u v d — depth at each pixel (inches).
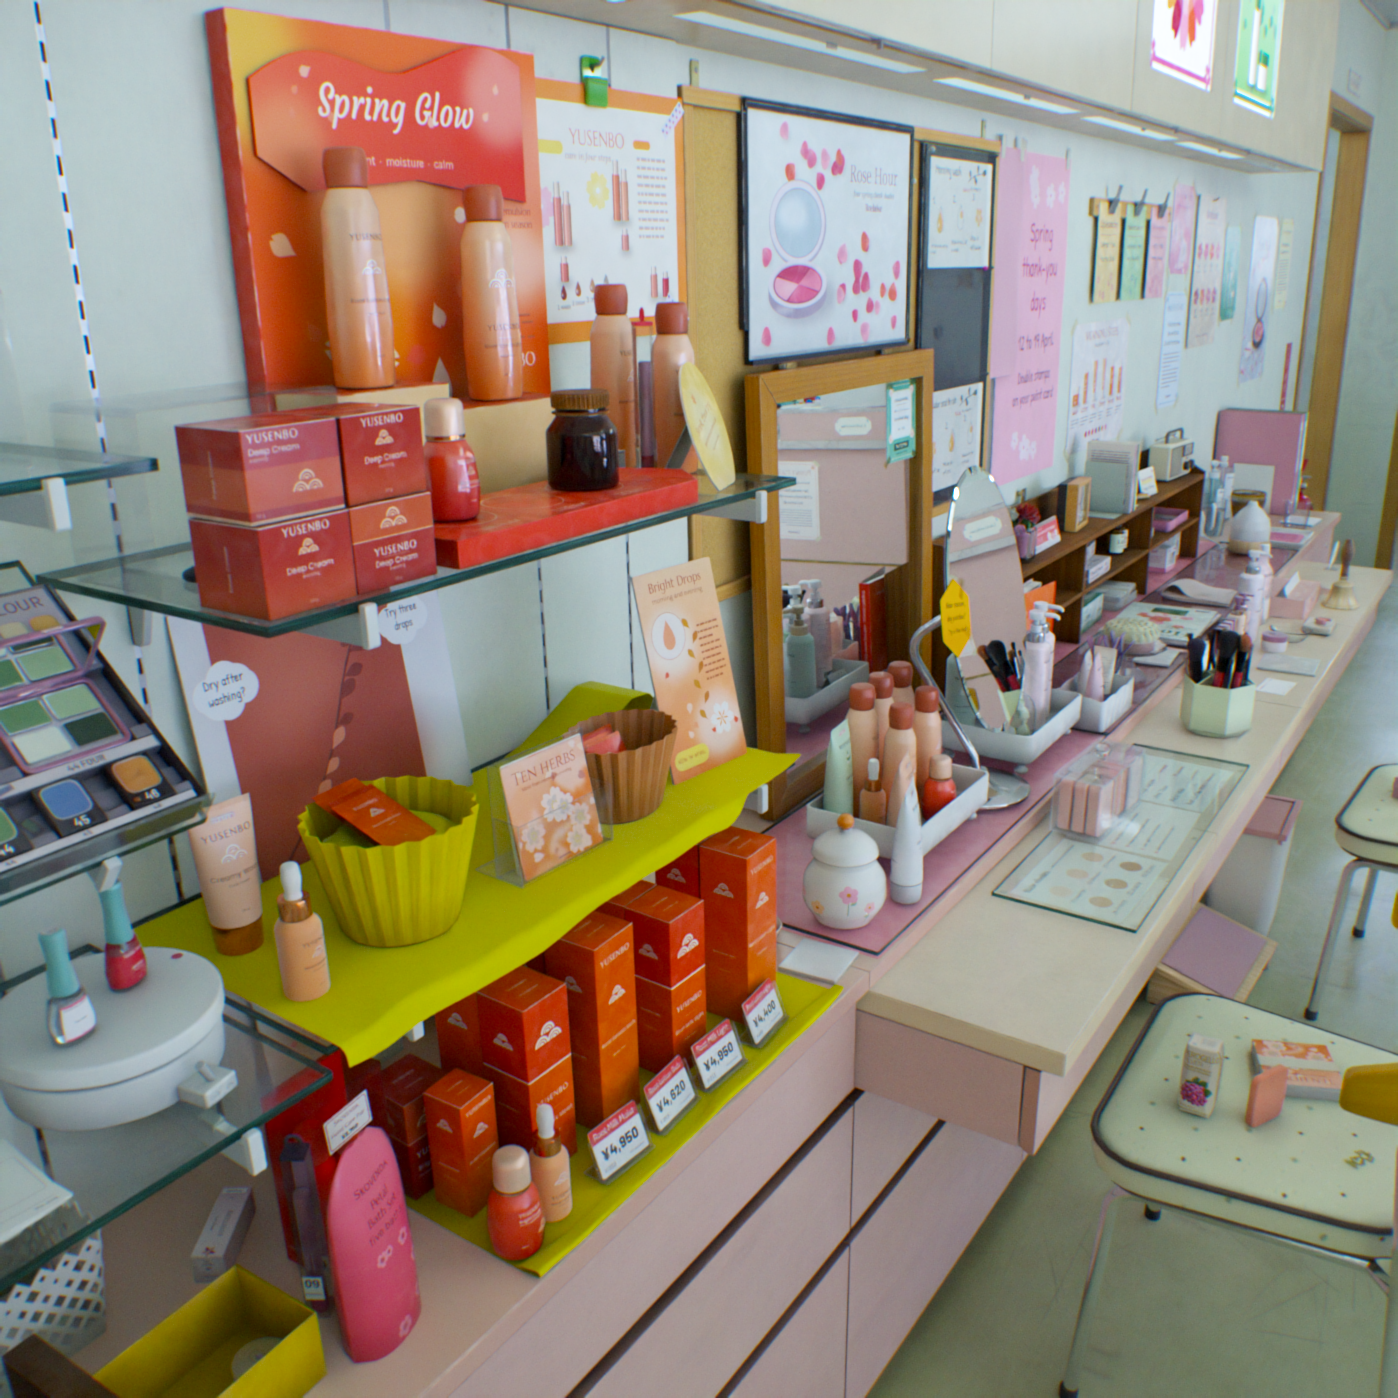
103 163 35.38
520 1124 42.10
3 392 34.24
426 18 43.86
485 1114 40.80
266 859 42.94
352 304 39.09
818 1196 56.32
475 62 44.03
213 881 37.29
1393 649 196.88
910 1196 66.48
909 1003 54.46
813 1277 58.72
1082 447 111.24
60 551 36.42
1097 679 81.40
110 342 36.54
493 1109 41.13
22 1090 29.85
